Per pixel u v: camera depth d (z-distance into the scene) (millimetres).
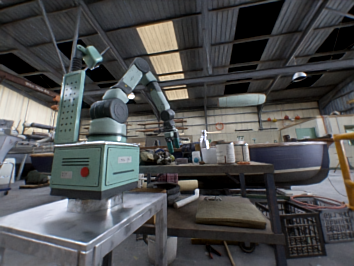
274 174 2246
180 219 849
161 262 609
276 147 2109
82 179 471
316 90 9412
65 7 5059
